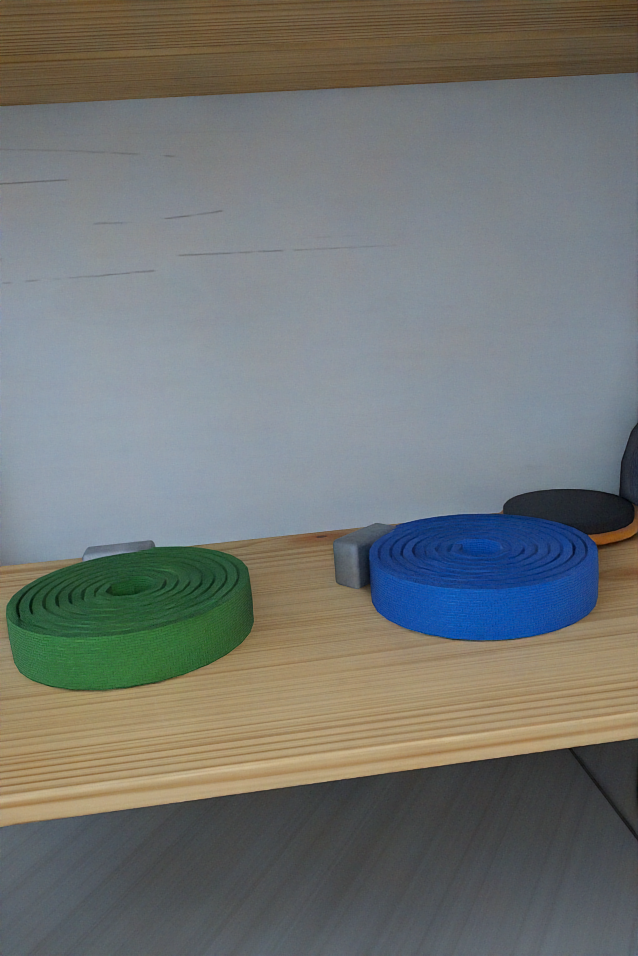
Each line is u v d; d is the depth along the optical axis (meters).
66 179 0.527
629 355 0.599
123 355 0.556
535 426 0.603
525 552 0.420
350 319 0.569
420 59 0.469
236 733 0.321
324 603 0.442
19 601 0.409
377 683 0.352
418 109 0.544
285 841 0.473
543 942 0.390
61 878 0.457
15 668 0.392
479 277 0.573
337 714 0.330
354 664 0.371
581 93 0.554
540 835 0.462
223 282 0.553
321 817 0.491
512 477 0.609
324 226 0.553
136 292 0.548
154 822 0.498
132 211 0.536
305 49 0.430
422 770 0.530
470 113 0.548
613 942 0.387
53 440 0.563
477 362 0.587
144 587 0.429
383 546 0.445
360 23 0.392
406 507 0.605
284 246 0.553
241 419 0.575
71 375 0.555
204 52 0.423
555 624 0.386
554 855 0.446
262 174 0.541
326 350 0.572
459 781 0.516
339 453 0.589
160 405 0.566
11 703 0.359
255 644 0.398
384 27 0.402
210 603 0.385
